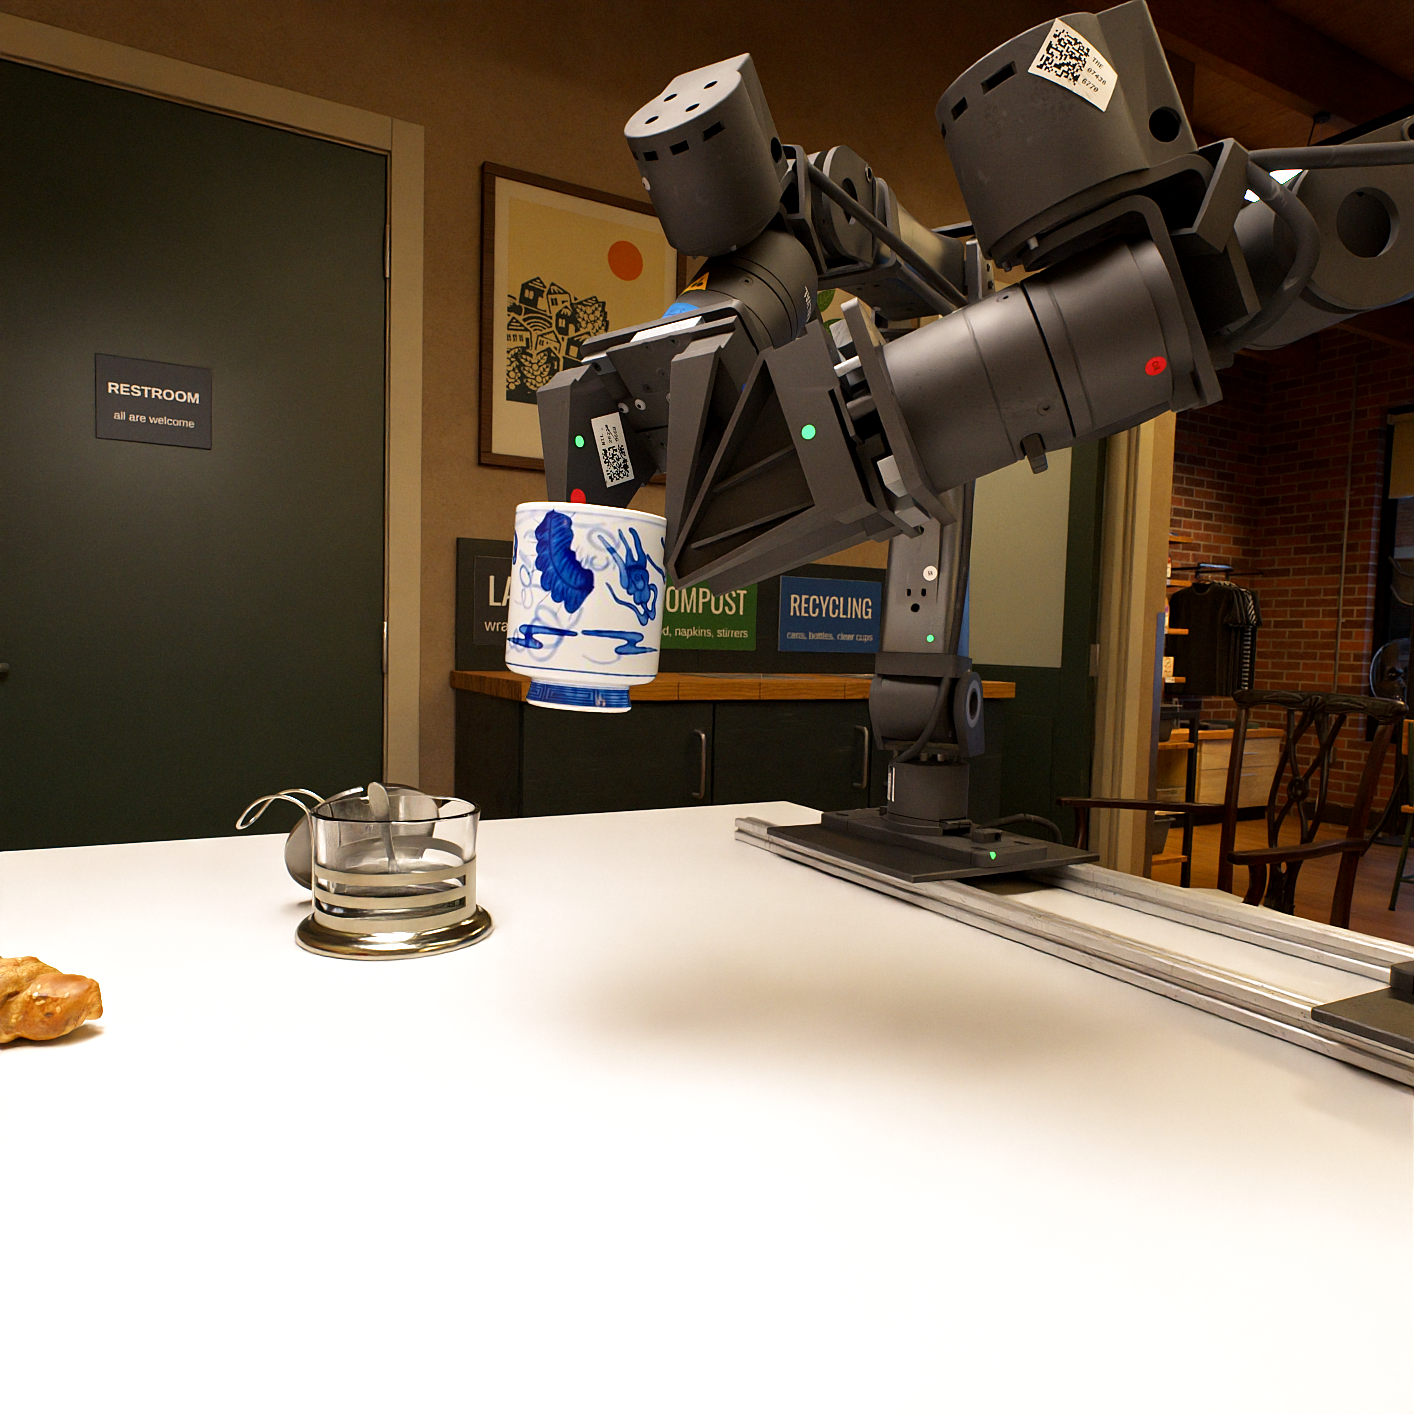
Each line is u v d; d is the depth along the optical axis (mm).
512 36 2249
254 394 2047
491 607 2286
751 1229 316
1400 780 5118
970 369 360
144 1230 307
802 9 2607
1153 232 344
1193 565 6633
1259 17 3237
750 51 2542
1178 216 366
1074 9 3072
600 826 984
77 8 1858
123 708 1972
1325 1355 266
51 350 1876
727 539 404
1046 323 350
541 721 1889
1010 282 3021
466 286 2237
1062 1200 337
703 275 503
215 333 2005
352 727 2185
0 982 430
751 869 815
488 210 2226
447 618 2267
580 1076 423
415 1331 266
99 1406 238
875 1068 439
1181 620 6418
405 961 565
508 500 2317
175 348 1973
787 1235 313
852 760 2253
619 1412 240
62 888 701
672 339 459
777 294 502
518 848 872
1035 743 3642
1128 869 3449
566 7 2304
